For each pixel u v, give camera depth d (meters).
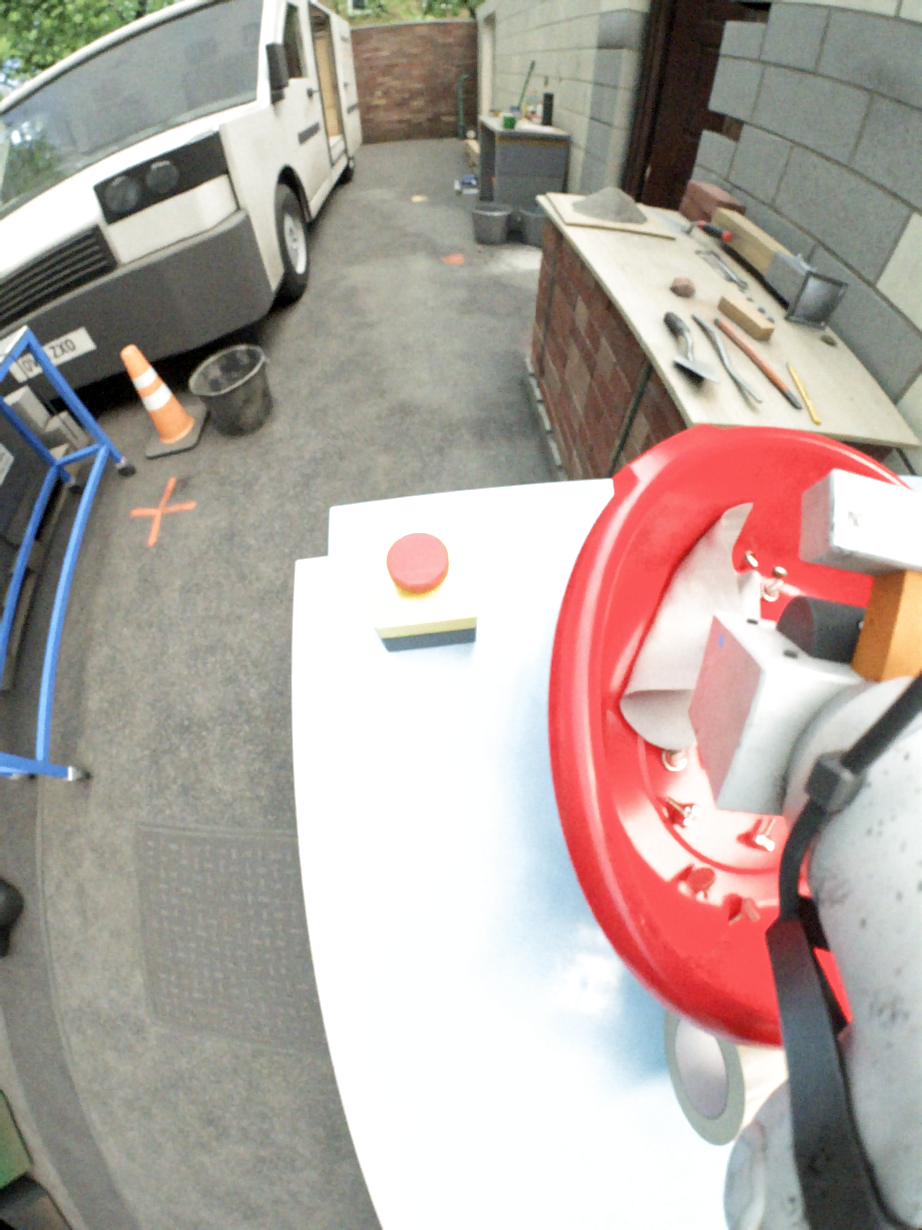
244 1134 0.534
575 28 1.202
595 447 1.043
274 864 0.943
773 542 0.335
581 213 0.917
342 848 0.272
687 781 0.285
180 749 1.061
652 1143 0.150
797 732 0.121
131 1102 0.510
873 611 0.113
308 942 0.855
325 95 2.266
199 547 1.352
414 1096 0.184
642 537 0.251
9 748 1.008
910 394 0.589
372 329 1.879
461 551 0.311
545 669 0.329
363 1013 0.217
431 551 0.283
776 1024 0.108
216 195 1.038
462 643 0.336
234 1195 0.377
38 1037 0.539
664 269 0.789
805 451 0.255
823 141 0.499
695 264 0.822
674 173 1.493
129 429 1.651
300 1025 0.744
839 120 0.417
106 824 0.946
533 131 1.798
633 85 1.157
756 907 0.230
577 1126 0.167
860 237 0.558
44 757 0.840
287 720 1.111
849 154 0.456
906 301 0.517
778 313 0.741
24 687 1.112
